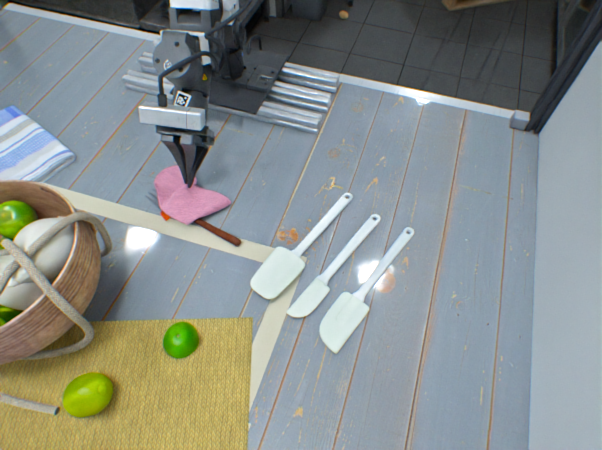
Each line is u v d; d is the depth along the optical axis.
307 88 0.890
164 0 2.194
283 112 0.849
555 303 0.584
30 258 0.477
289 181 0.790
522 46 2.314
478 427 0.561
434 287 0.672
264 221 0.741
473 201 0.766
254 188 0.781
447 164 0.814
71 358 0.606
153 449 0.543
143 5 2.094
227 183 0.787
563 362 0.520
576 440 0.450
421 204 0.762
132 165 0.811
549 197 0.711
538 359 0.588
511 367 0.604
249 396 0.581
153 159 0.819
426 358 0.611
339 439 0.553
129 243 0.715
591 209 0.557
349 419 0.566
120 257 0.700
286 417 0.567
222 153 0.828
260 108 0.855
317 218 0.744
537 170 0.807
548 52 2.285
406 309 0.652
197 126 0.601
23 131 0.842
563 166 0.689
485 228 0.734
